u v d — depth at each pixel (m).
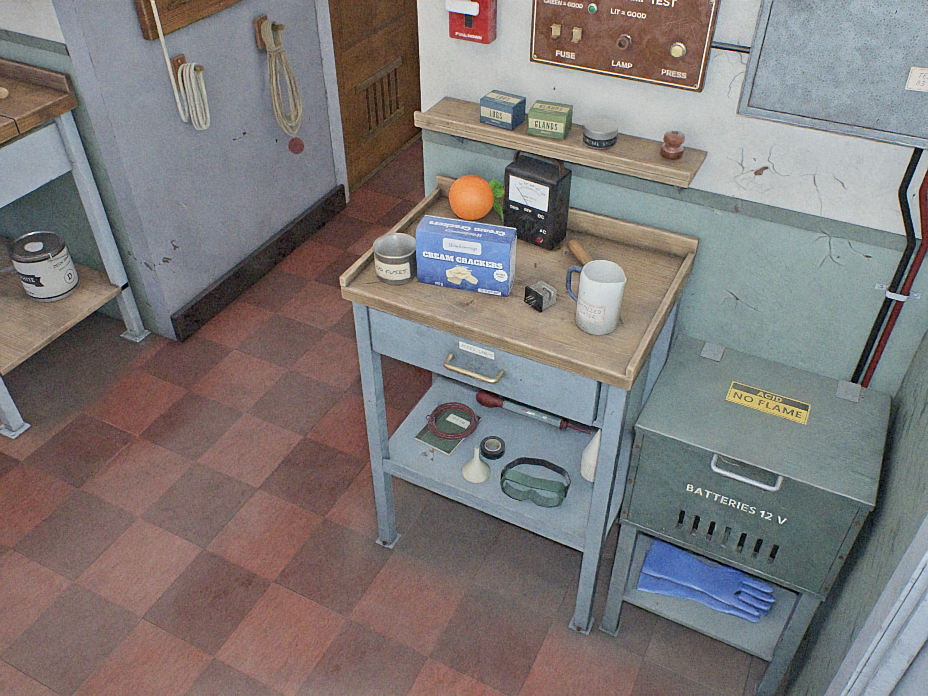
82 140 2.423
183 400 2.614
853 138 1.427
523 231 1.712
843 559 1.496
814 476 1.436
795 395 1.592
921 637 1.060
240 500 2.304
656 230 1.696
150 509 2.281
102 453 2.441
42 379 2.691
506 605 2.049
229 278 2.954
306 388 2.656
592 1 1.473
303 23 2.949
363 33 3.379
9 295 2.671
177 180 2.615
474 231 1.554
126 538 2.207
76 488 2.339
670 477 1.576
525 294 1.577
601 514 1.705
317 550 2.175
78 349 2.807
